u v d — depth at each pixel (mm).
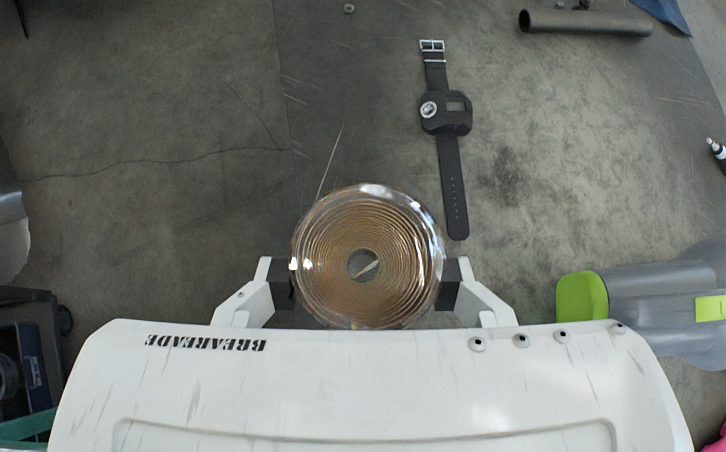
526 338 116
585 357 110
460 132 409
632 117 440
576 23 432
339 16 441
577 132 428
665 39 479
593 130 431
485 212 401
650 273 296
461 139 416
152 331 119
